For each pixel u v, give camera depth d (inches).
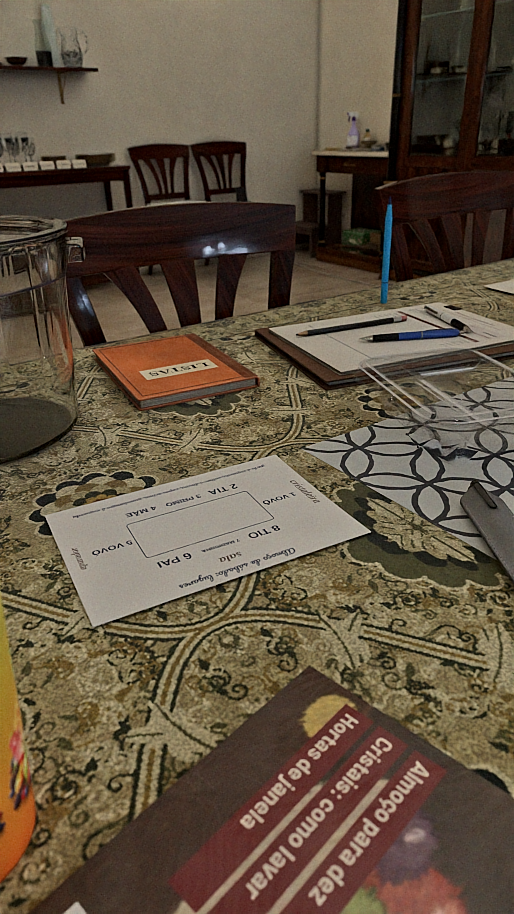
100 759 12.65
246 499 21.07
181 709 13.65
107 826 11.46
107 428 26.50
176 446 24.82
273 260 49.90
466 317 37.03
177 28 183.94
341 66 204.72
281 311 41.44
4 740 9.92
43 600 16.94
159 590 17.02
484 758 12.44
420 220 62.43
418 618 15.90
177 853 10.75
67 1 166.88
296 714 13.14
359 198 211.60
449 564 17.78
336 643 15.22
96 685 14.31
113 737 13.09
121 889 10.30
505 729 13.00
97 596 16.91
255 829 11.07
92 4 170.20
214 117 198.95
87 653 15.18
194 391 28.87
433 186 62.74
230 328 38.68
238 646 15.22
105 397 29.56
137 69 181.77
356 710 13.19
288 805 11.43
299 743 12.53
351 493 21.31
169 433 25.90
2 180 158.01
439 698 13.72
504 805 11.34
